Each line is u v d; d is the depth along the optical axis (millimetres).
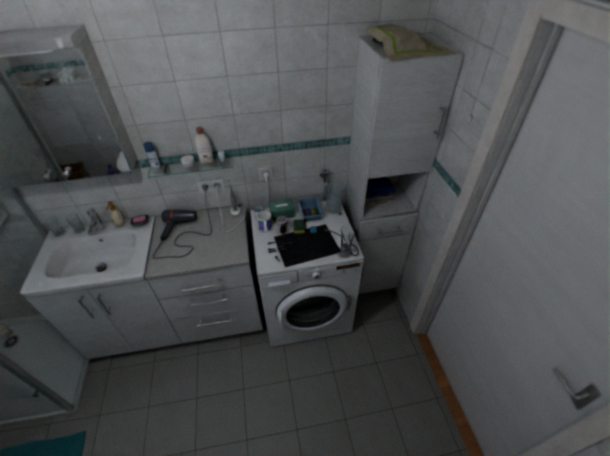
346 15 1582
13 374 1689
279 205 2117
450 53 1465
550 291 1307
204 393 2193
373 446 1966
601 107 1010
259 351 2400
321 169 2163
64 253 2002
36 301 1789
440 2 1596
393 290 2762
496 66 1305
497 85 1316
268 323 2181
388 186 2136
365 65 1624
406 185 2219
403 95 1559
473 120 1493
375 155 1761
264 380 2252
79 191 1938
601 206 1057
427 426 2038
